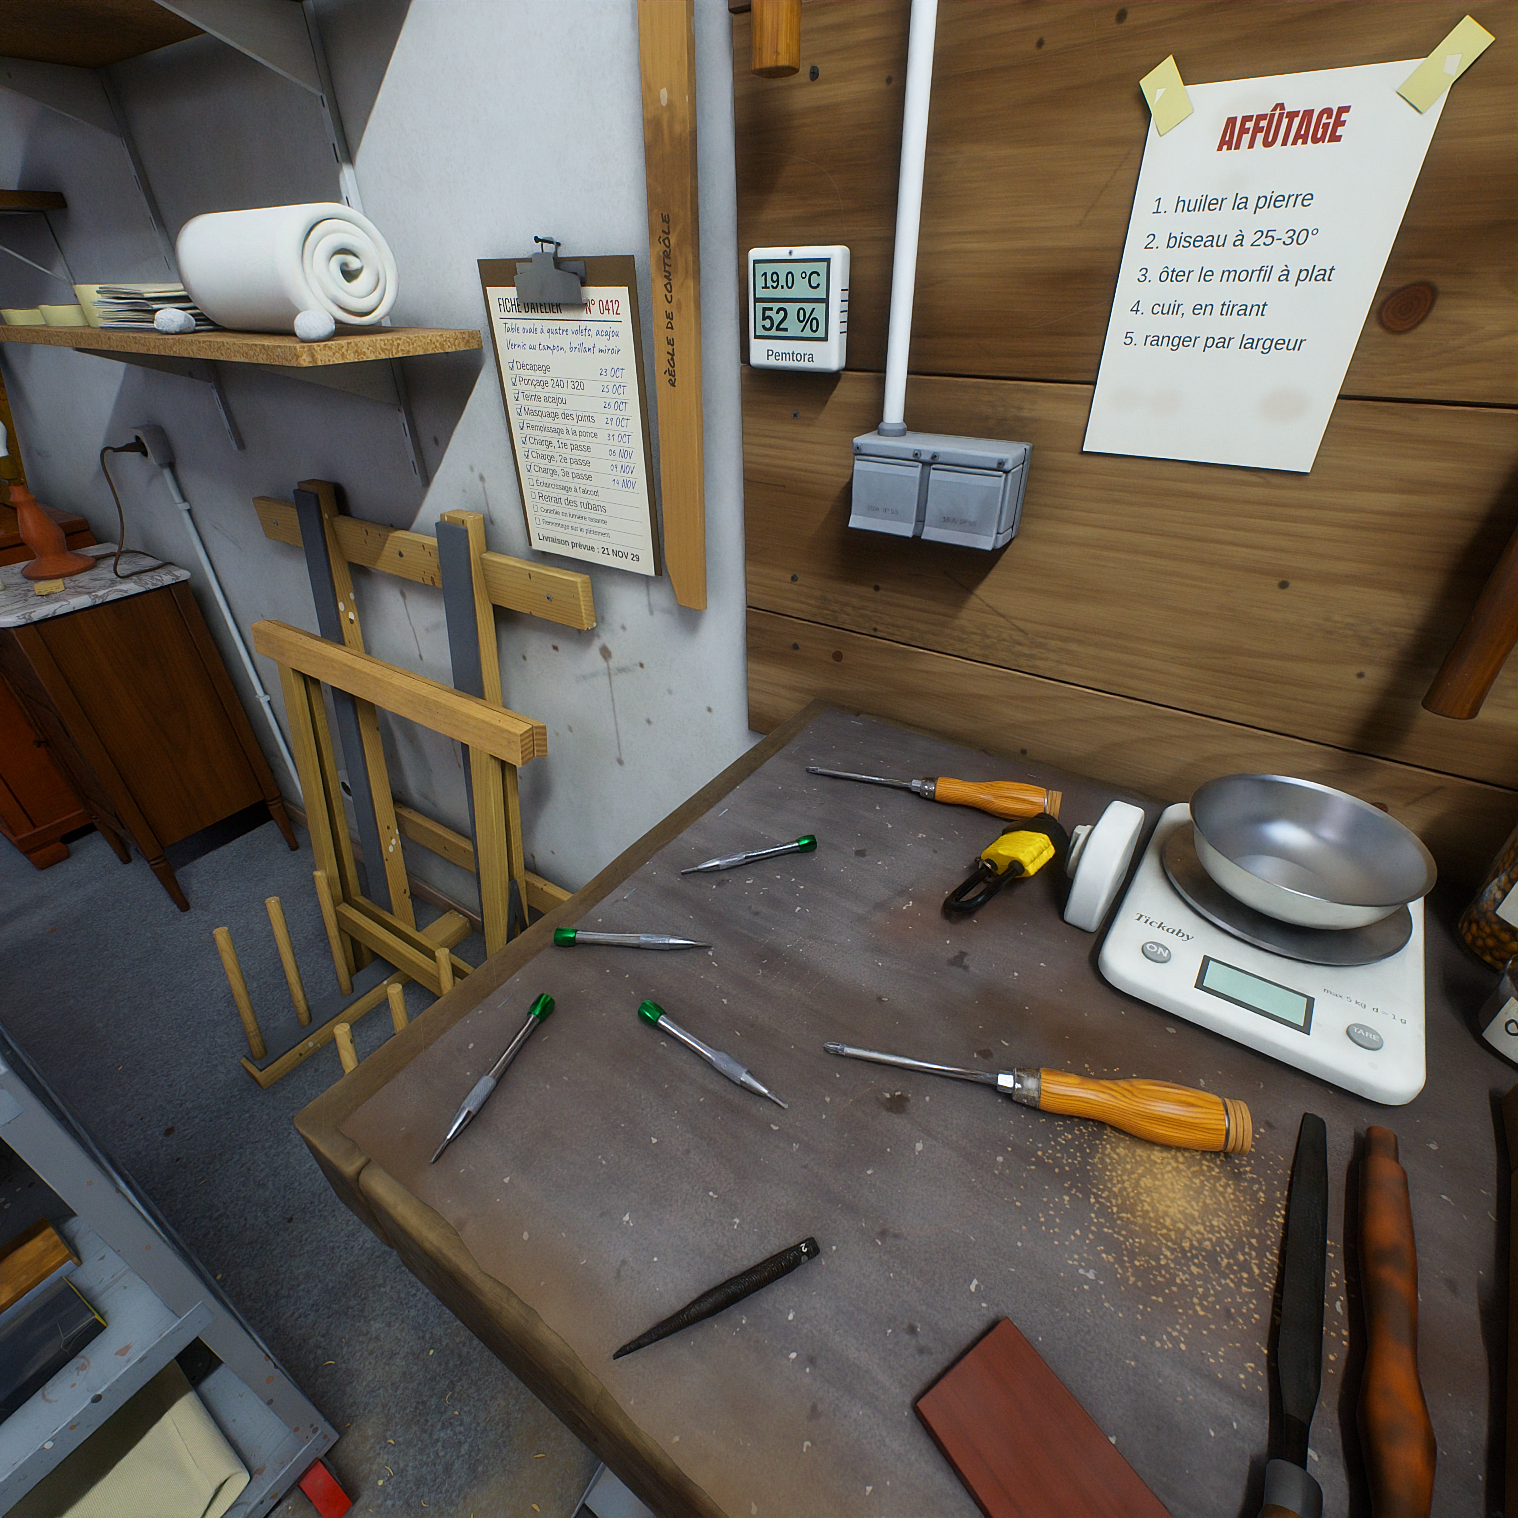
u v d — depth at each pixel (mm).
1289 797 544
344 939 1569
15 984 1644
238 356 798
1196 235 490
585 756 1192
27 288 1529
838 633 791
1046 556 638
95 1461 881
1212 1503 288
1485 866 564
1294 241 466
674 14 604
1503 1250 359
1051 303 553
